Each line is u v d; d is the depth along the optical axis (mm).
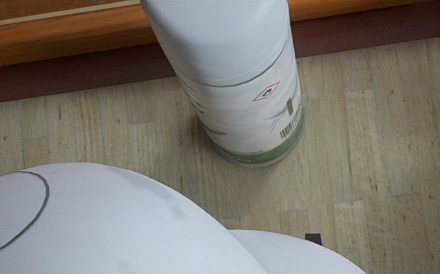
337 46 568
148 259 127
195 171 558
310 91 562
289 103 492
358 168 550
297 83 496
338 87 561
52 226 128
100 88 575
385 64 562
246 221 549
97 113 572
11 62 578
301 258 247
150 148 564
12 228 129
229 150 533
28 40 555
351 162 551
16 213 132
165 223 135
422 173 546
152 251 128
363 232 542
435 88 556
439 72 558
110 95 573
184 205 143
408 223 541
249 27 377
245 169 556
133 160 563
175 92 570
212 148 560
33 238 126
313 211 547
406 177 546
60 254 124
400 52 562
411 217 541
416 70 559
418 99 555
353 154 552
